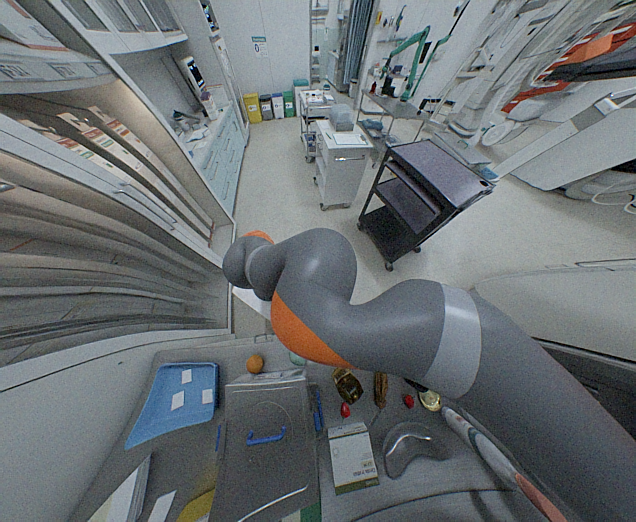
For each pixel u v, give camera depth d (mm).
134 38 970
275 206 2084
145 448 443
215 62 1649
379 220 1743
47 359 376
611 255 1763
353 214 2022
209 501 386
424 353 127
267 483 331
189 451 434
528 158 2112
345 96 4457
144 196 607
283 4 2201
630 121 1992
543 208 2160
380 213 1791
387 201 1243
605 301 901
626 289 865
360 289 1584
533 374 96
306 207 2073
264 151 2732
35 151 409
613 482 90
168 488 413
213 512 322
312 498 323
